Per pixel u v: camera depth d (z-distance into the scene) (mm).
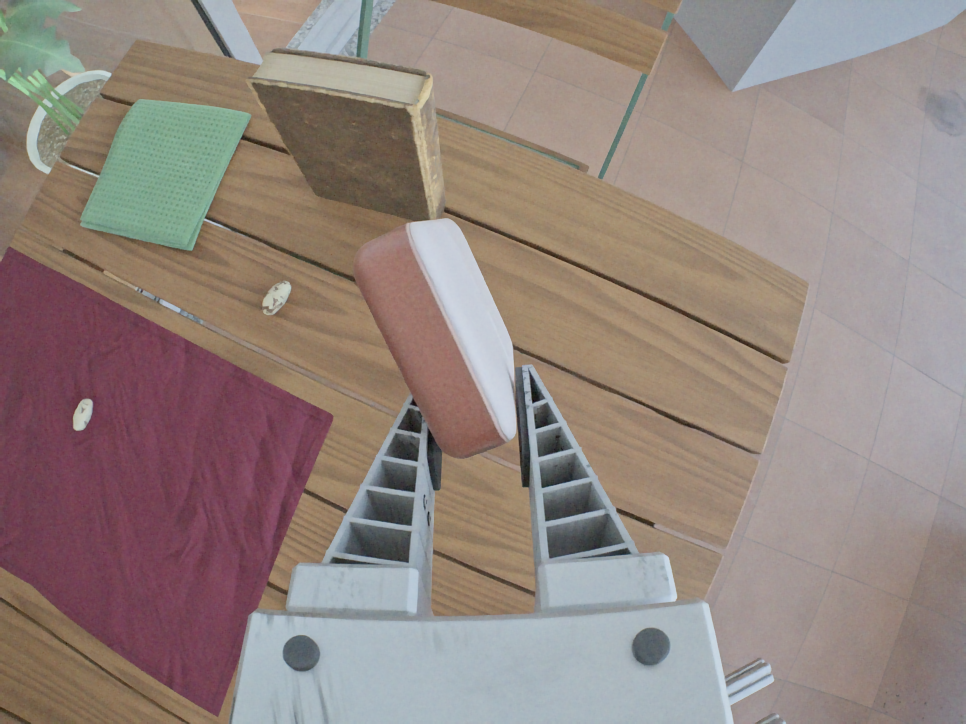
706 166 1268
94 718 388
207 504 422
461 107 1287
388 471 135
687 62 1320
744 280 454
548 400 145
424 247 120
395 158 351
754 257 457
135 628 403
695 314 450
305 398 437
